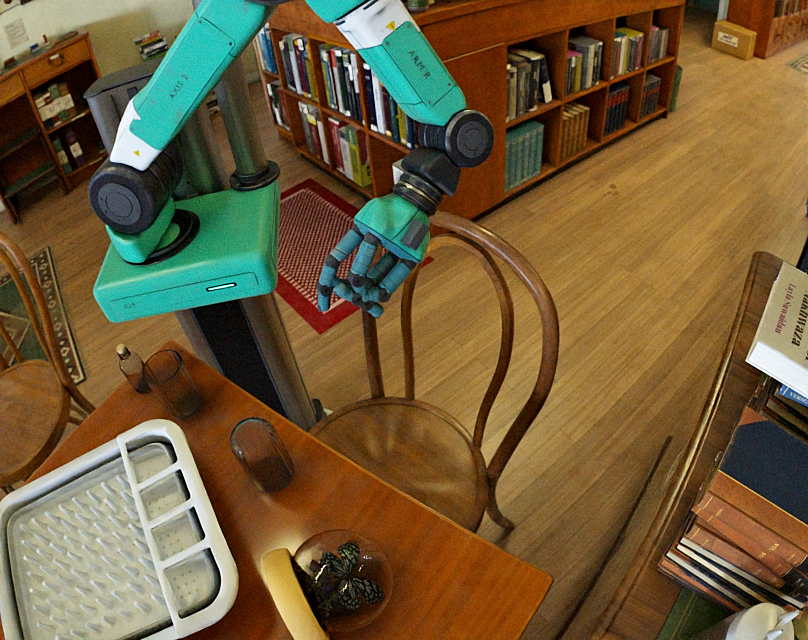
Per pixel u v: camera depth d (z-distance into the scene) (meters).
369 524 0.654
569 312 1.860
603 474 1.426
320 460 0.724
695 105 3.015
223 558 0.556
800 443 0.425
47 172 2.730
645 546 0.569
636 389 1.609
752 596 0.433
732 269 1.939
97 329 2.025
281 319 1.188
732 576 0.440
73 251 2.451
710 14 4.873
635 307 1.847
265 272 0.739
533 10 1.709
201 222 0.787
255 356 1.158
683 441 0.921
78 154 2.887
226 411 0.793
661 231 2.131
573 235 2.150
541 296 0.742
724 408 0.674
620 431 1.514
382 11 0.495
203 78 0.544
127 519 0.628
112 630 0.521
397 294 1.997
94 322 2.057
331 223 2.328
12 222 2.803
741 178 2.398
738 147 2.626
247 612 0.579
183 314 1.037
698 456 0.631
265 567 0.510
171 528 0.619
